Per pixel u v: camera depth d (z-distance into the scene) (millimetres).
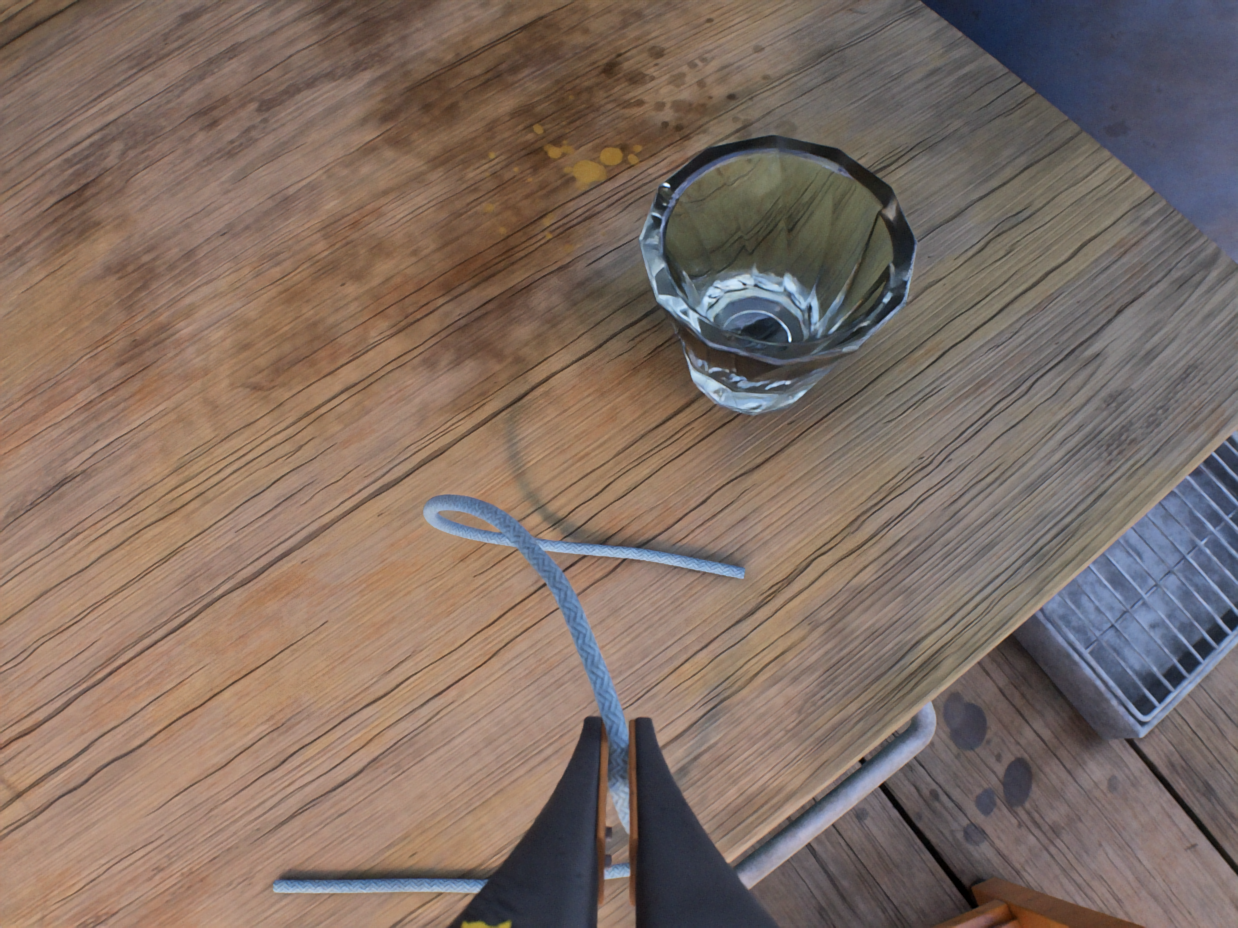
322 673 292
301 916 261
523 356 334
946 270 335
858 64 382
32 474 331
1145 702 1005
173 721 288
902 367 320
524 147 375
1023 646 1083
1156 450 300
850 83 377
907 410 313
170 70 418
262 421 332
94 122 408
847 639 283
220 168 387
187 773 281
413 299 349
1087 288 328
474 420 325
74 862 271
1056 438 304
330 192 375
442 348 338
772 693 278
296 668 293
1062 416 308
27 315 363
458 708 284
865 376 320
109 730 288
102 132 405
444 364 335
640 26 400
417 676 289
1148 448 300
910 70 378
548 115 382
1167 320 320
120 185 389
